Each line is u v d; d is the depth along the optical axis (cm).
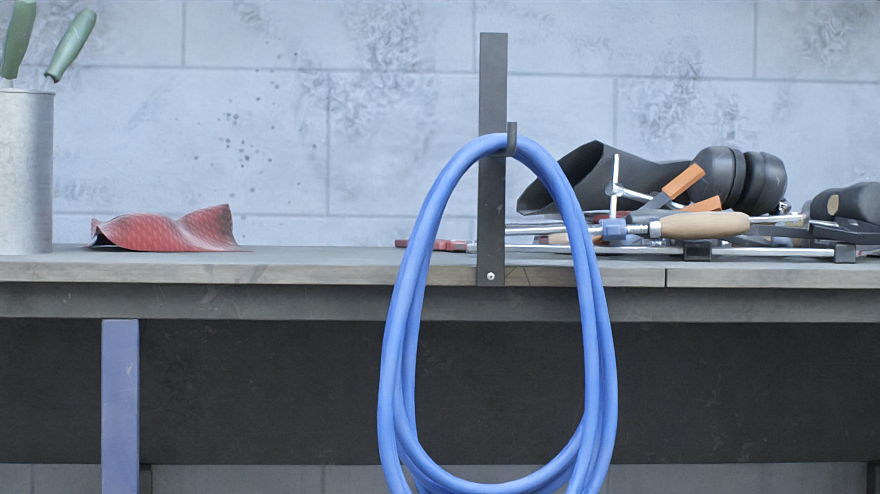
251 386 263.9
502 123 207.6
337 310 209.8
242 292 208.6
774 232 232.6
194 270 205.0
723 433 271.6
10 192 219.4
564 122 269.7
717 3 271.7
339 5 265.7
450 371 267.0
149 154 263.4
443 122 267.8
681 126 271.6
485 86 207.2
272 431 264.4
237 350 263.6
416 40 267.0
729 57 272.1
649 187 253.1
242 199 265.0
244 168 264.9
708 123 272.0
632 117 270.8
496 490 200.7
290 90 265.3
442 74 267.6
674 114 271.4
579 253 199.2
